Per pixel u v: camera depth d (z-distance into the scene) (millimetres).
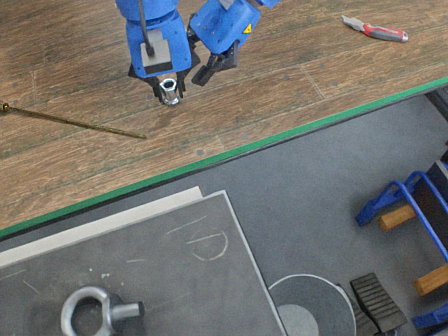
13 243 1319
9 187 611
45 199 599
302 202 1409
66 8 882
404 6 880
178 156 642
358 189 1436
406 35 792
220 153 647
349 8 869
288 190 1437
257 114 690
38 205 593
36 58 784
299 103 704
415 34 821
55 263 488
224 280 478
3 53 798
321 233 1341
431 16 861
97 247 501
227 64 600
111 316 414
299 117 686
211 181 1460
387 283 1237
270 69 753
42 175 623
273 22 835
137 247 502
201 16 616
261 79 738
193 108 699
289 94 716
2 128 680
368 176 1466
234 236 510
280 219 1373
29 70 764
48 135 669
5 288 468
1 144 660
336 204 1403
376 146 1544
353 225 1356
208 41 600
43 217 592
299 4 874
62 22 851
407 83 735
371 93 719
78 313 453
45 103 712
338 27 828
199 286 474
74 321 448
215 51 594
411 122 1613
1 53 798
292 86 728
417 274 1250
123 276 480
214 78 740
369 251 1301
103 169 629
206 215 527
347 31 821
